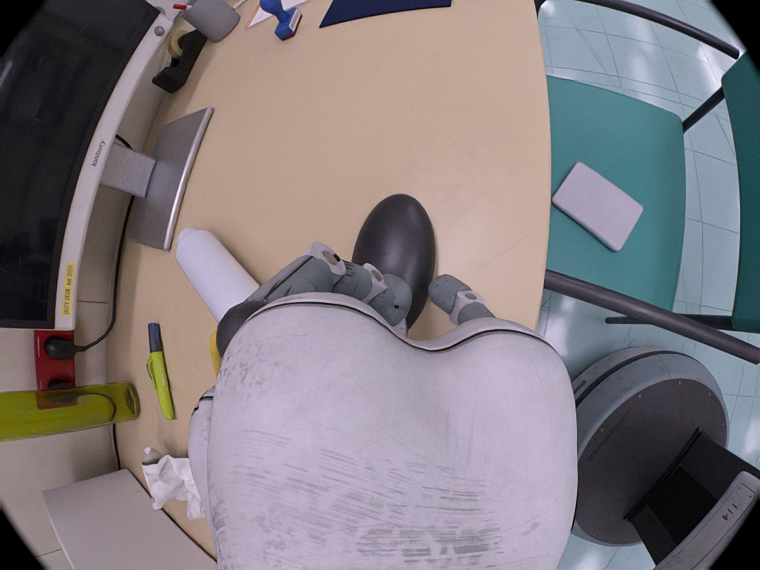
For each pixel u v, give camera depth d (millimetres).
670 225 337
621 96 374
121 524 244
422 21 223
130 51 230
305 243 243
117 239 435
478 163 194
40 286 208
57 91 165
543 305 810
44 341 284
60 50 141
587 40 764
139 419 353
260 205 270
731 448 433
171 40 351
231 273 225
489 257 186
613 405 496
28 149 157
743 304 175
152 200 354
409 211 187
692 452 360
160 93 434
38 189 185
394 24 236
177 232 330
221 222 292
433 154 208
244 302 65
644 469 430
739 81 141
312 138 254
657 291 344
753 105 128
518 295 177
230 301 208
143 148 435
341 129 242
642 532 337
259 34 329
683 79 587
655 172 350
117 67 225
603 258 388
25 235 180
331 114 249
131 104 385
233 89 325
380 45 238
